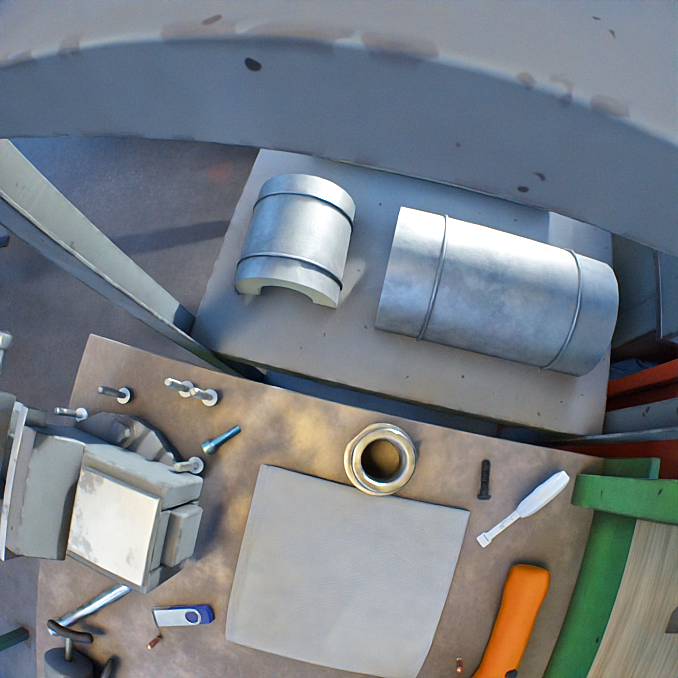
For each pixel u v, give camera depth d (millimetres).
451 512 339
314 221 379
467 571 334
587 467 354
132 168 1492
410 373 402
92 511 250
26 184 164
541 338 356
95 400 378
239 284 397
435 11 53
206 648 315
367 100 63
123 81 66
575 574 327
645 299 452
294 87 63
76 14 59
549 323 348
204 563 339
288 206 379
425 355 406
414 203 449
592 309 341
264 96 67
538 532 340
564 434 392
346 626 314
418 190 453
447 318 365
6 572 1080
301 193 380
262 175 462
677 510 198
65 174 1507
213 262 1372
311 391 759
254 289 405
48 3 63
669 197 60
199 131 80
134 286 296
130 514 250
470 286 351
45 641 305
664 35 56
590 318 342
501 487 353
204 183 1457
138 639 315
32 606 1051
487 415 390
